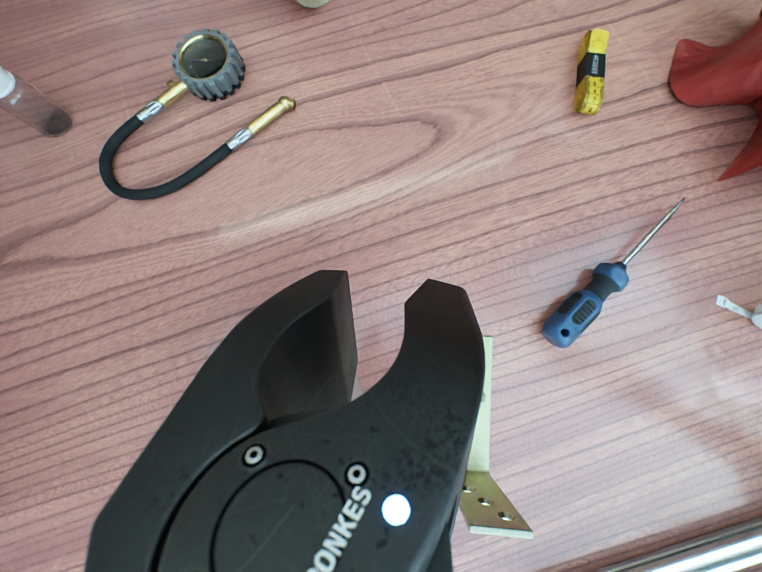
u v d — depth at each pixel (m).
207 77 0.382
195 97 0.410
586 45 0.394
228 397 0.088
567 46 0.415
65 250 0.378
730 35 0.414
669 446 0.332
